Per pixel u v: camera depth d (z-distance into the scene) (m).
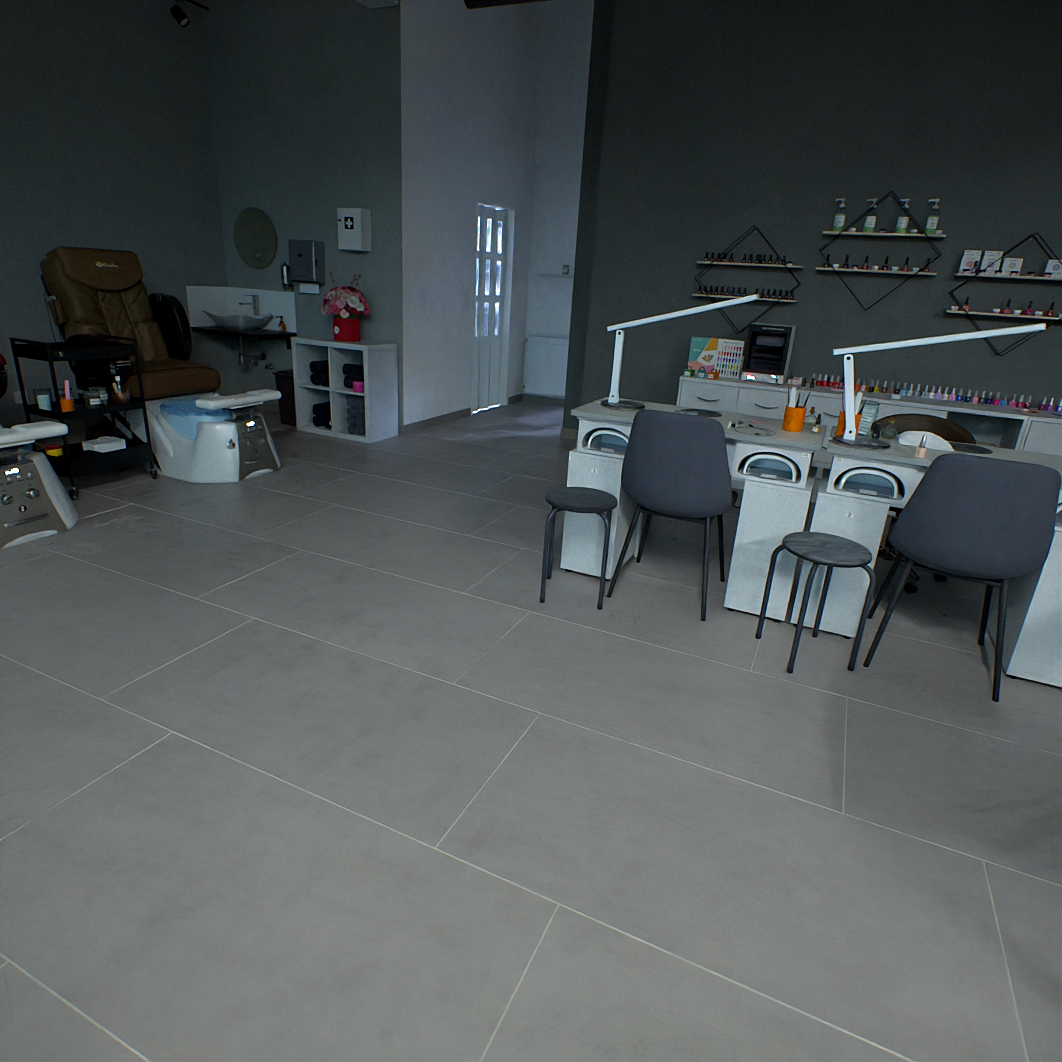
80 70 4.687
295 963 1.333
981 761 2.061
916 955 1.432
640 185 4.849
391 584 2.982
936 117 4.036
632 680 2.369
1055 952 1.458
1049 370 4.159
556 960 1.372
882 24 4.017
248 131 5.537
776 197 4.510
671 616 2.853
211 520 3.585
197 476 4.155
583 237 5.472
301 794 1.762
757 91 4.382
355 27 4.891
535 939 1.413
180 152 5.462
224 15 5.319
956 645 2.762
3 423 4.681
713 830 1.730
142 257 5.346
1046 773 2.026
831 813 1.813
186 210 5.607
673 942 1.426
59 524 3.283
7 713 1.997
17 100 4.387
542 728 2.083
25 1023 1.200
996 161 3.978
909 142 4.125
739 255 4.707
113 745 1.894
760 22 4.268
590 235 5.444
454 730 2.048
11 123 4.382
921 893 1.584
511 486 4.512
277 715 2.065
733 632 2.751
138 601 2.694
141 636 2.447
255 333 5.631
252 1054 1.175
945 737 2.165
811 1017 1.296
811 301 4.601
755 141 4.468
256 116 5.463
